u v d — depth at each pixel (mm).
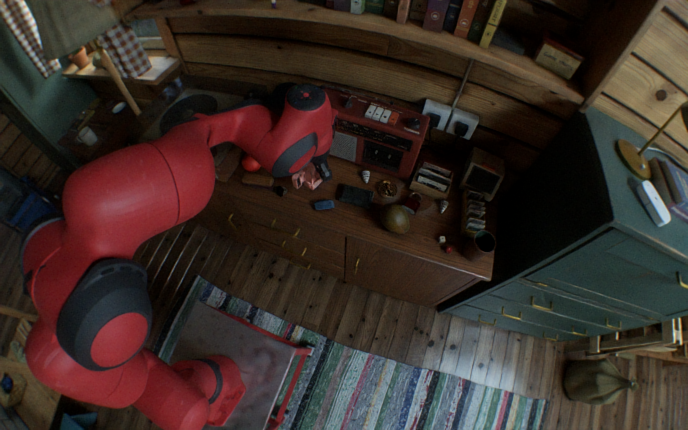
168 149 254
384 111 704
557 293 750
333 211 783
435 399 1167
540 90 616
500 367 1252
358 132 733
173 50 840
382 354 1269
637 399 1108
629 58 421
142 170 220
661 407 1053
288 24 684
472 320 1372
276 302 1351
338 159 873
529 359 1272
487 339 1324
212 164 310
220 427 613
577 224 512
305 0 485
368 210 792
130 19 520
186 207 276
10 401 603
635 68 430
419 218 792
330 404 1133
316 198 799
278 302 1352
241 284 1377
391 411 1133
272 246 1167
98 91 1237
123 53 628
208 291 1335
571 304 786
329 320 1332
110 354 171
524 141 781
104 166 194
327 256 1023
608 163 457
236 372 683
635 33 260
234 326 762
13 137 1105
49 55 443
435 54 650
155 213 237
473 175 806
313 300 1373
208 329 748
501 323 1231
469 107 758
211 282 1366
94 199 179
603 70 351
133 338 195
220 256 1438
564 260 571
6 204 887
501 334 1339
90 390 200
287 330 1285
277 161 453
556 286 701
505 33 463
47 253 167
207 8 482
